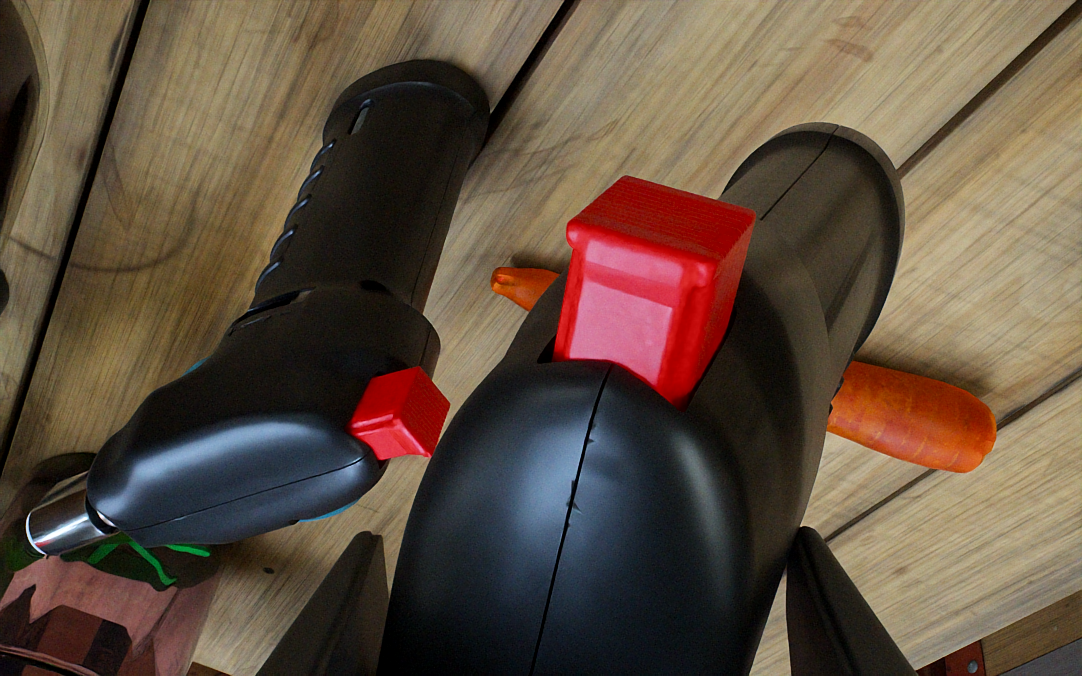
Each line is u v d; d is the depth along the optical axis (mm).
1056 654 1487
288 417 221
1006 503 414
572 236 91
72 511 251
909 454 358
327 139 307
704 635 96
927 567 451
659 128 314
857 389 353
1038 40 284
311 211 275
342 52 311
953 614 473
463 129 300
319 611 113
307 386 225
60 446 476
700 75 300
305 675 104
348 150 289
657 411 92
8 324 420
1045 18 274
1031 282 336
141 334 413
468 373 403
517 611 99
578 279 93
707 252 89
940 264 336
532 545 97
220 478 230
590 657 98
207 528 242
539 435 95
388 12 299
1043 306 342
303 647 108
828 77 295
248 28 309
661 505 93
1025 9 273
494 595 100
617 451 92
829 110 302
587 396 92
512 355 100
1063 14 279
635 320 91
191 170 351
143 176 355
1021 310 344
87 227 376
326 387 225
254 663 604
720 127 311
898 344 362
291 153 340
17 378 444
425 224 270
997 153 304
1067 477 398
